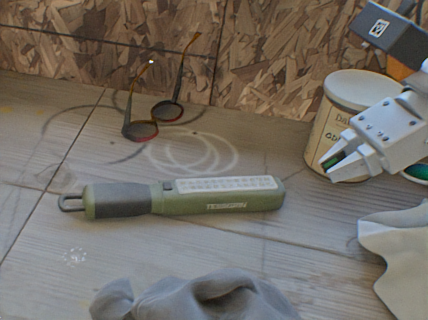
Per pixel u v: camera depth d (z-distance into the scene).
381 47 0.510
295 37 0.849
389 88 0.746
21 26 0.965
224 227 0.709
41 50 0.983
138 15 0.895
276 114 0.935
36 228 0.693
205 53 0.904
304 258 0.672
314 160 0.794
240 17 0.853
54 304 0.601
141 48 0.929
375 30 0.524
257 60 0.887
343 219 0.732
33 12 0.943
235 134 0.883
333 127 0.748
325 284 0.641
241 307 0.559
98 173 0.787
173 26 0.891
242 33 0.867
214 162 0.820
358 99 0.719
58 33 0.954
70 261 0.651
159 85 0.962
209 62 0.911
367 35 0.530
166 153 0.833
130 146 0.844
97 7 0.906
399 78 0.553
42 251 0.662
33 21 0.953
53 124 0.883
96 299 0.582
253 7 0.839
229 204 0.713
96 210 0.689
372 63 0.843
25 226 0.695
